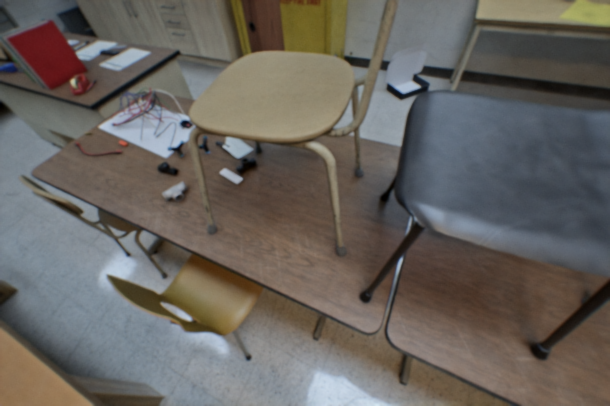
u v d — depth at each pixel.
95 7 3.375
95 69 1.765
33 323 1.486
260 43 1.930
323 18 2.396
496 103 0.540
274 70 0.677
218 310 1.058
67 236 1.849
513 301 0.678
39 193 1.000
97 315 1.485
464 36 2.413
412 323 0.665
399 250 0.523
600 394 0.553
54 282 1.635
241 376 1.249
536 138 0.483
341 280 0.749
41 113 1.976
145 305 0.795
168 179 1.063
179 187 0.986
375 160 1.036
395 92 2.575
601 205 0.386
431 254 0.775
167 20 3.029
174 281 1.146
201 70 3.302
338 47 2.754
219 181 1.033
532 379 0.578
